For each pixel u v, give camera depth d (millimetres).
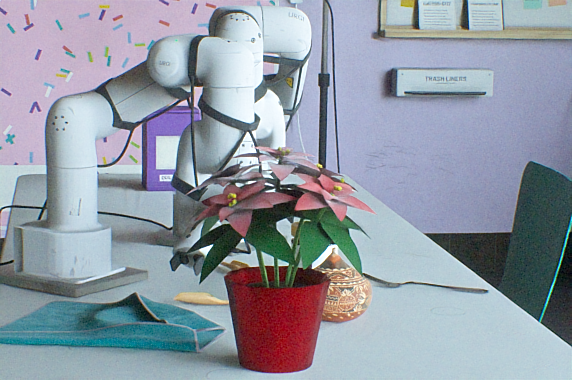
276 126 2394
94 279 2259
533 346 1966
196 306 2159
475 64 5903
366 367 1849
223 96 2153
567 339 4961
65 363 1842
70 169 2245
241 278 1879
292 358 1812
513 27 5879
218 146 2165
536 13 5895
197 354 1896
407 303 2203
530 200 3437
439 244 5990
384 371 1832
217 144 2166
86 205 2264
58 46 5616
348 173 5893
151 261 2476
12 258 2479
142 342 1906
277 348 1803
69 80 5642
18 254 2291
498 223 6024
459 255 6011
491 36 5790
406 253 2584
